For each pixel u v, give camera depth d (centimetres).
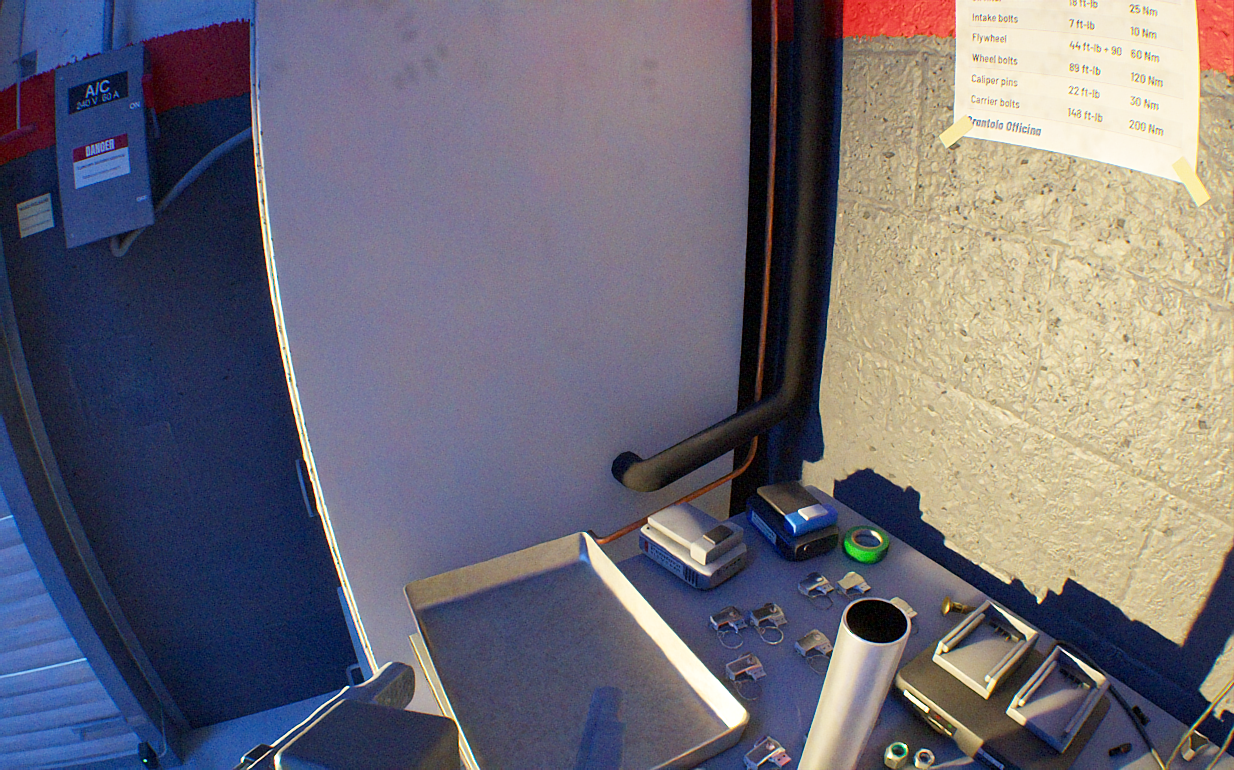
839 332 88.0
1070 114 50.3
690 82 71.7
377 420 66.6
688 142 74.8
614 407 83.6
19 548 88.1
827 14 73.2
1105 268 52.1
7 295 79.9
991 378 68.0
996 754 44.5
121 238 93.6
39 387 90.7
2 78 62.8
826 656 61.2
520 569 73.1
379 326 63.1
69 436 97.9
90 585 106.7
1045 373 61.4
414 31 53.2
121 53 72.5
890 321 79.6
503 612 67.8
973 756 46.9
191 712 133.0
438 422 70.8
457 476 74.6
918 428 79.4
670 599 70.7
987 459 70.6
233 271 110.1
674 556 73.3
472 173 62.5
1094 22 43.7
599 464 85.7
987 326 66.9
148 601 118.8
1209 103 36.2
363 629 74.6
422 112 57.2
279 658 144.3
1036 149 55.3
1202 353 44.1
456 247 64.7
